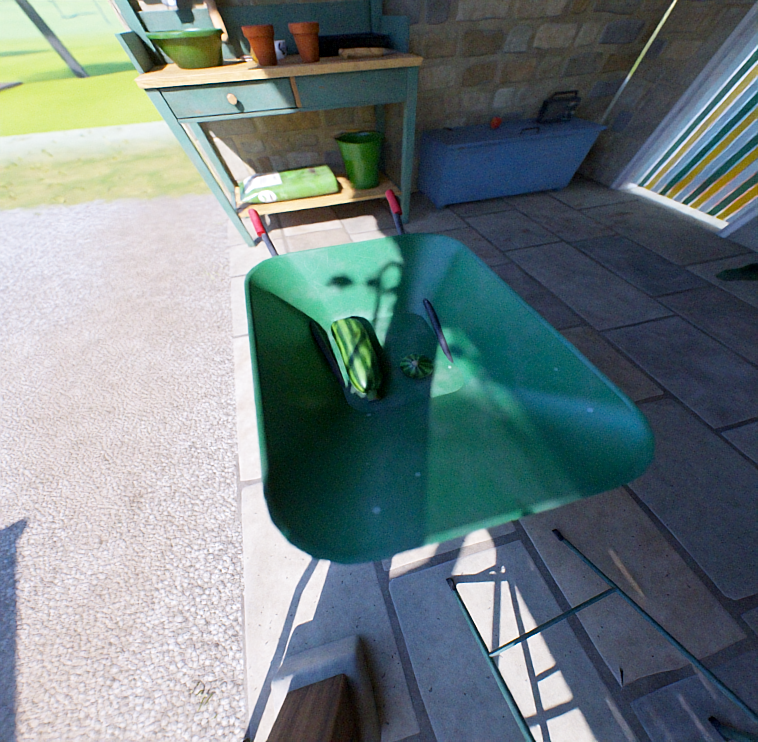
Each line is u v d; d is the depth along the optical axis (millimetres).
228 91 1042
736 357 1081
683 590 667
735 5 1295
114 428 985
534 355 540
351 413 644
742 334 1152
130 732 564
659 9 1472
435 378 709
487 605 663
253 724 564
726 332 1161
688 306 1264
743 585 669
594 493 338
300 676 559
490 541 742
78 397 1071
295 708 502
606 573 691
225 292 1443
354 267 754
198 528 784
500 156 1668
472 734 547
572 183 2133
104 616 675
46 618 676
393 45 1211
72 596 700
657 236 1632
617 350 1123
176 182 2428
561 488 349
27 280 1571
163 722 570
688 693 570
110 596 698
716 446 874
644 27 1531
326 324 826
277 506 344
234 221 1522
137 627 660
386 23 1200
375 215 1915
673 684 578
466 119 1740
